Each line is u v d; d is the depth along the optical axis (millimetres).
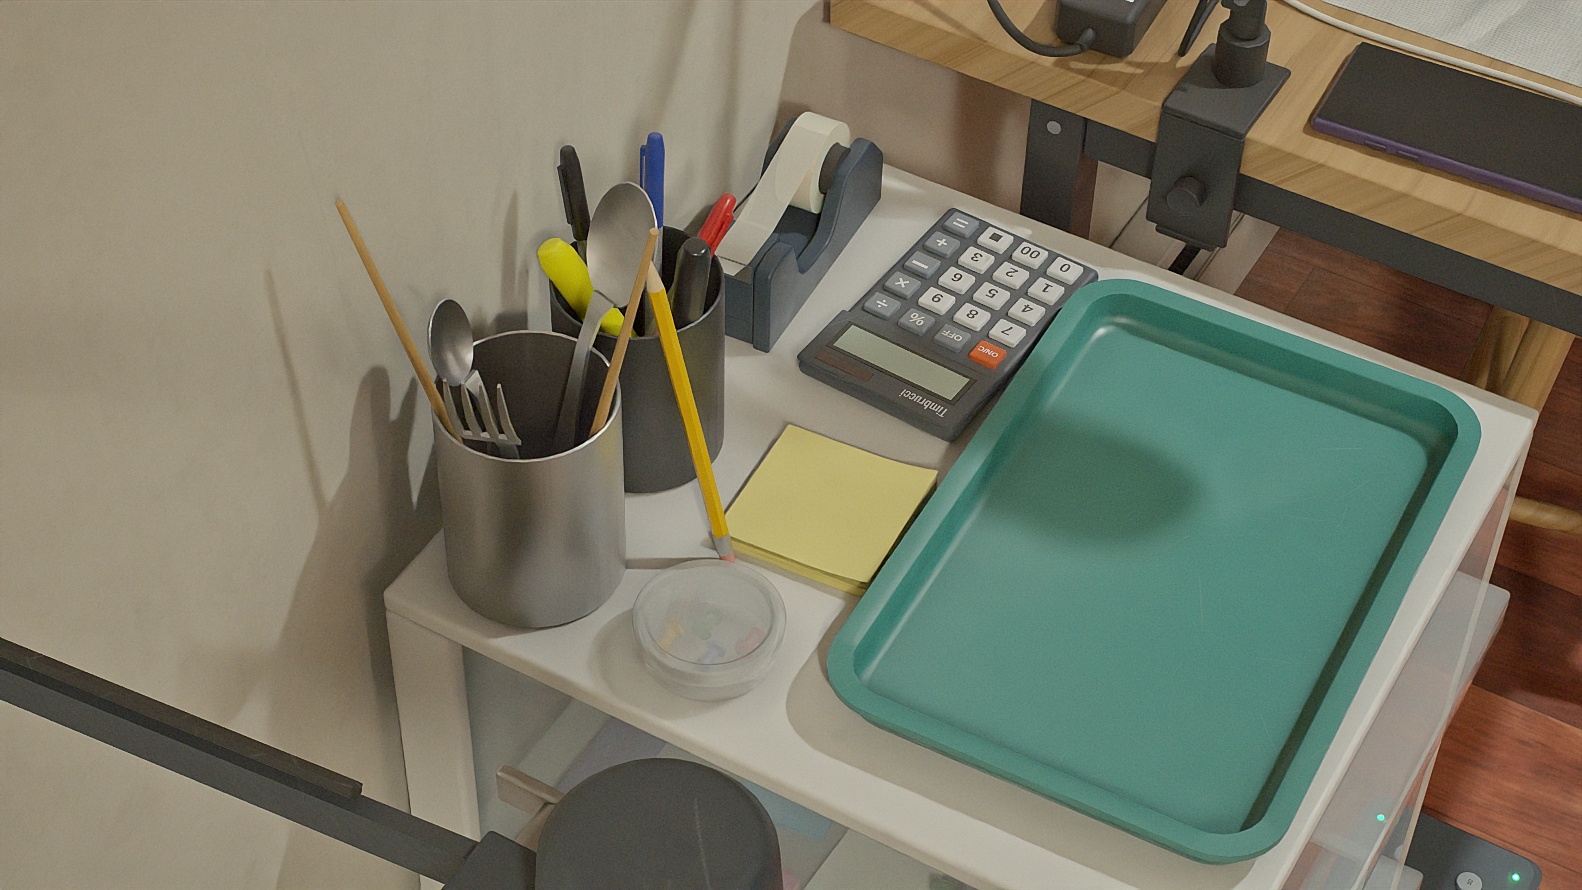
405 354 1178
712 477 1193
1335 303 2341
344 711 1254
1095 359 1317
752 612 1203
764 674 1178
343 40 1043
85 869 1103
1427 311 2336
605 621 1197
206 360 1042
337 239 1093
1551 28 1383
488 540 1157
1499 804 1964
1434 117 1316
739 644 1175
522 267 1245
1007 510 1245
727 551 1214
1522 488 2189
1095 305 1321
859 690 1144
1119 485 1258
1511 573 2123
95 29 907
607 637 1191
